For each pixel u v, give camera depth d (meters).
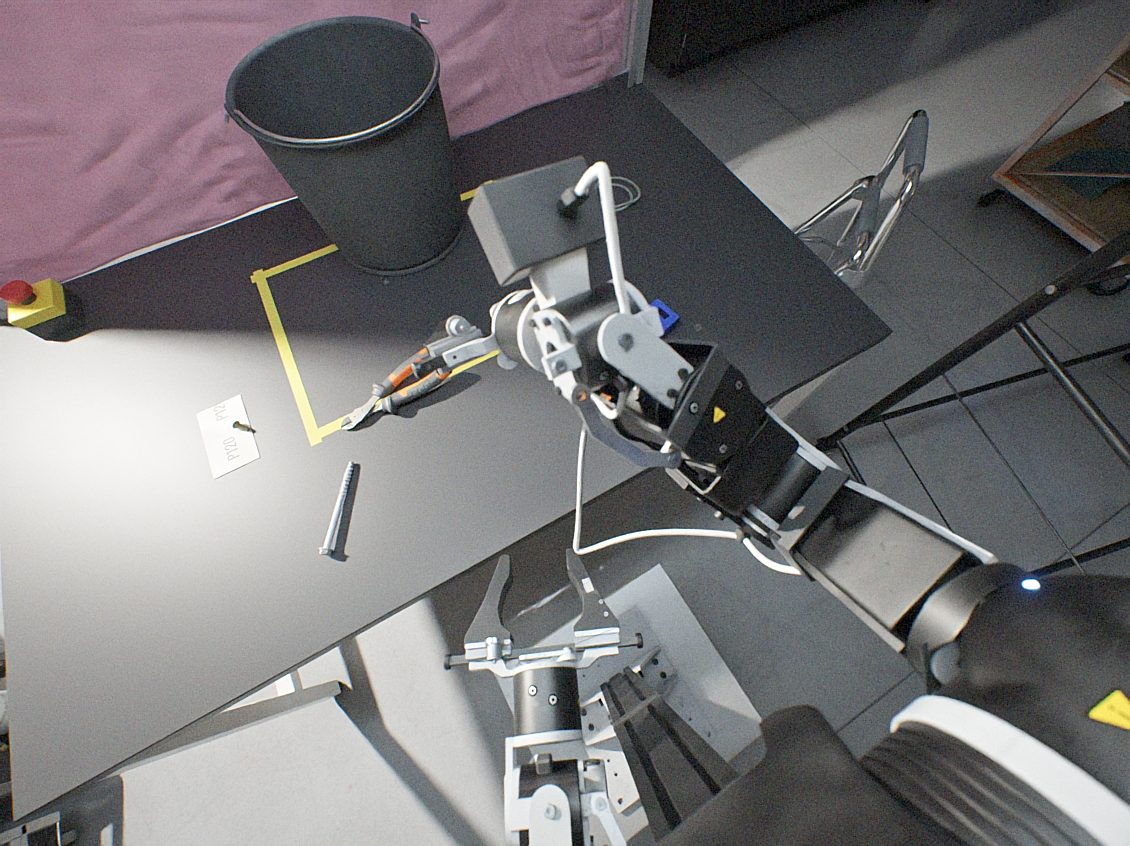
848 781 0.160
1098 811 0.129
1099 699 0.152
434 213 0.744
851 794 0.153
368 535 0.639
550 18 0.877
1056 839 0.129
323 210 0.685
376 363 0.751
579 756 0.745
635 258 0.833
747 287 0.804
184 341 0.773
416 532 0.640
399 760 1.136
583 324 0.239
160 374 0.747
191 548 0.635
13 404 0.728
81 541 0.641
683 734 0.361
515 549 1.337
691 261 0.829
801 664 1.209
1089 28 2.344
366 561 0.625
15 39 0.583
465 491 0.663
